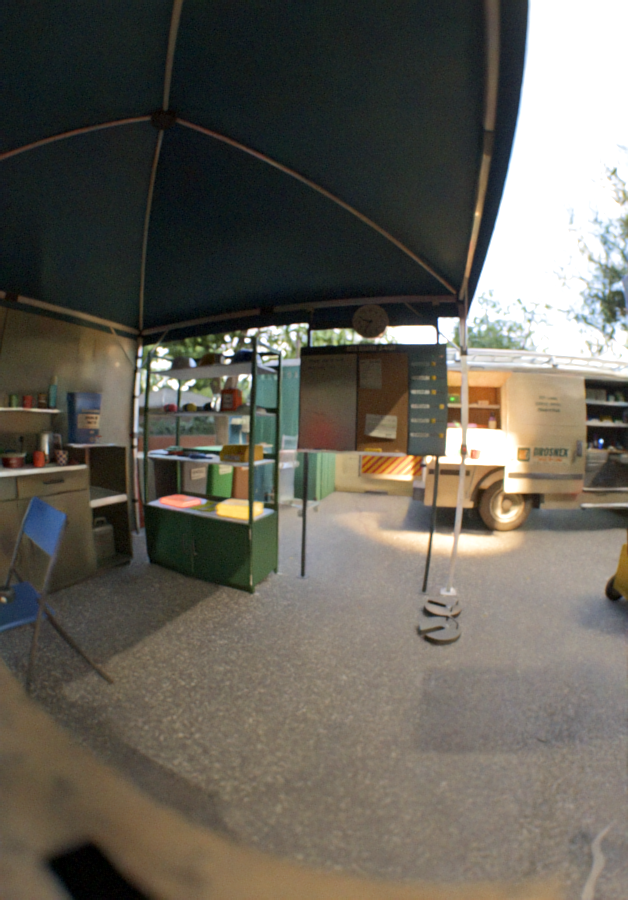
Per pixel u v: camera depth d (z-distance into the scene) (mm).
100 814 124
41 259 1606
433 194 1180
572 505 3015
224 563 2141
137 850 97
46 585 832
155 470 3178
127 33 415
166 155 1399
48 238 1487
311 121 975
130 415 3033
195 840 128
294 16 412
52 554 880
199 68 729
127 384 2967
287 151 1299
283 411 5224
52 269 1750
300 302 2485
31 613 809
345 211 1697
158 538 2353
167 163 1451
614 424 2988
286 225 1843
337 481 6116
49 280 1830
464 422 2035
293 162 1406
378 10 331
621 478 2850
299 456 5135
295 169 1480
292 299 2475
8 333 1716
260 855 121
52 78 463
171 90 916
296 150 1257
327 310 2409
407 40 417
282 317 2541
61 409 2260
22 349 1857
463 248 1516
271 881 92
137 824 128
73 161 1107
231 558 2120
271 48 576
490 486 3409
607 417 3130
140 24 393
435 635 1505
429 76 533
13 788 100
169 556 2320
